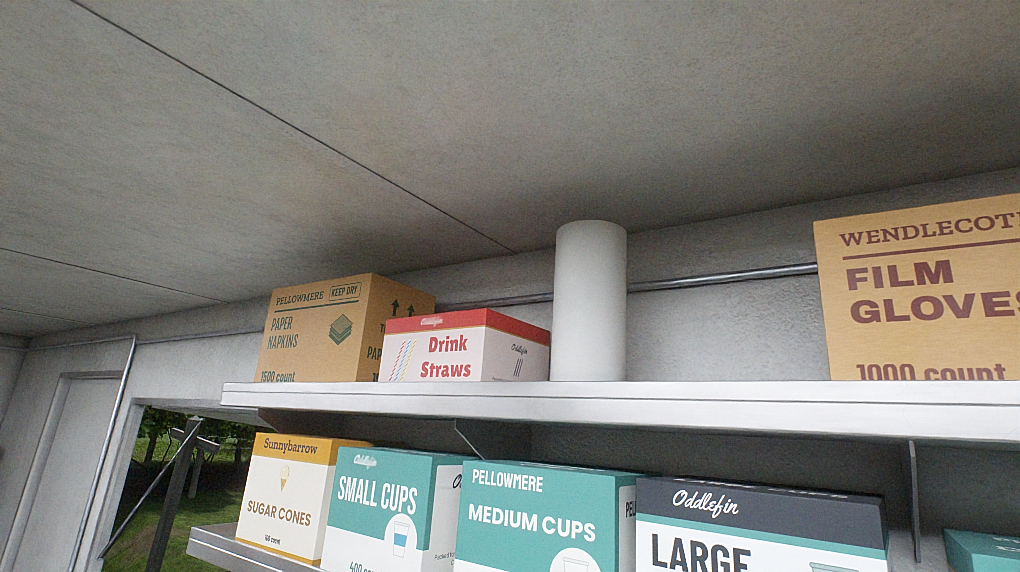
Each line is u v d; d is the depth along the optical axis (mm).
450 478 805
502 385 687
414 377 848
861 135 618
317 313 1055
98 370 2305
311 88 599
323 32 511
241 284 1515
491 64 540
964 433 415
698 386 543
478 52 524
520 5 463
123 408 2037
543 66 538
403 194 850
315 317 1055
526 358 867
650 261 918
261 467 1022
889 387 451
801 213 796
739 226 845
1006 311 455
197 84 600
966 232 486
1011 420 402
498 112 620
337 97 612
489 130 659
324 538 896
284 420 1145
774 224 814
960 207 494
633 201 827
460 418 795
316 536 884
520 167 745
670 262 896
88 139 747
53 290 1764
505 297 1085
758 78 535
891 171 692
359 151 730
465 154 720
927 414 432
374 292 994
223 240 1142
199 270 1396
